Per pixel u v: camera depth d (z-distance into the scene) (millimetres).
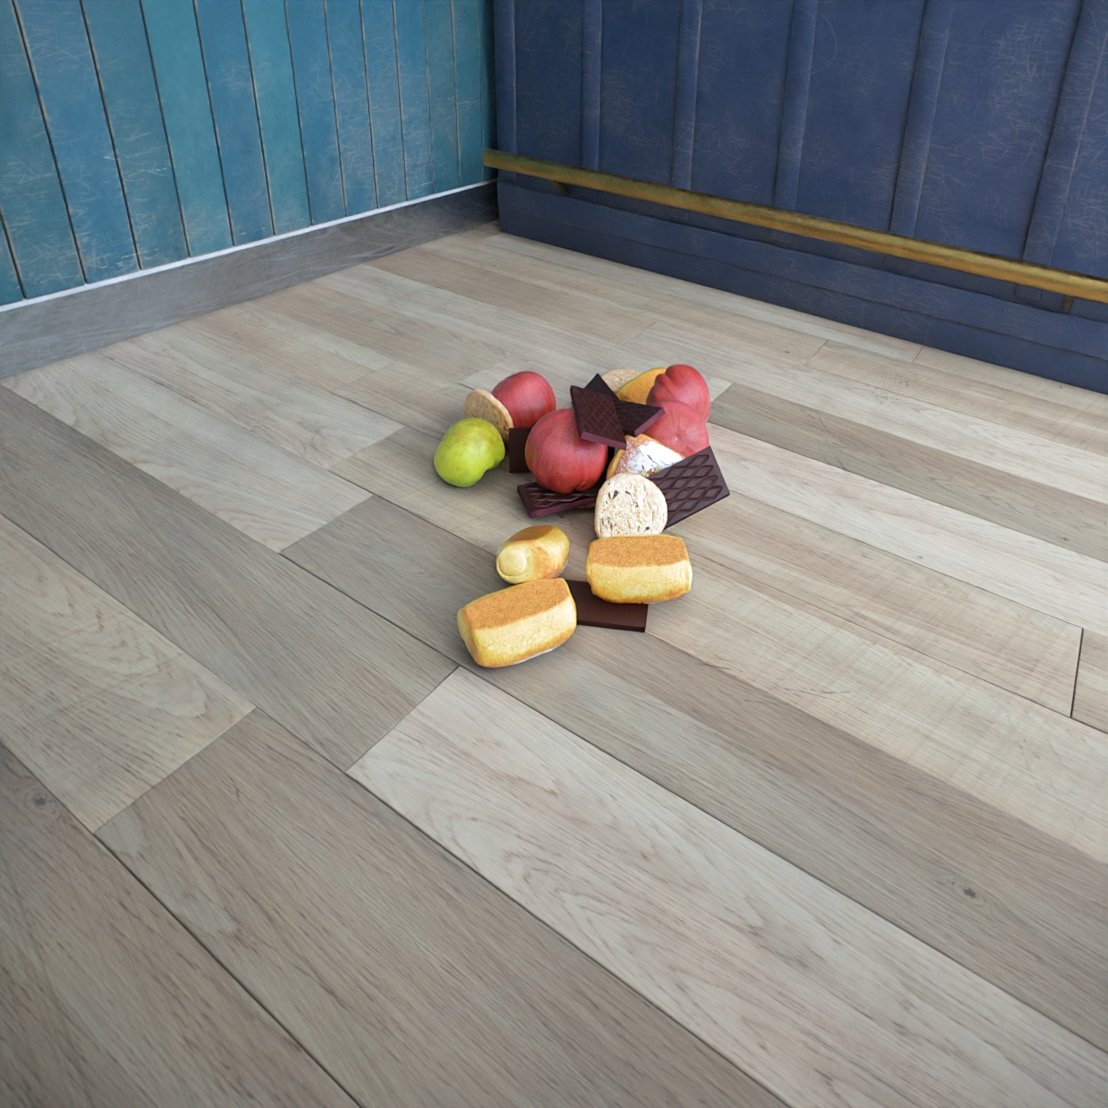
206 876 650
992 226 1560
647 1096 538
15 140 1266
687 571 930
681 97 1818
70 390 1331
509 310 1746
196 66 1476
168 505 1076
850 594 1000
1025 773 781
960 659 912
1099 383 1546
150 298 1530
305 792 720
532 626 851
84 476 1122
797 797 745
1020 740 816
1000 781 772
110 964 591
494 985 592
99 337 1467
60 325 1407
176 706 793
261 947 606
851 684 870
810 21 1615
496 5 2012
